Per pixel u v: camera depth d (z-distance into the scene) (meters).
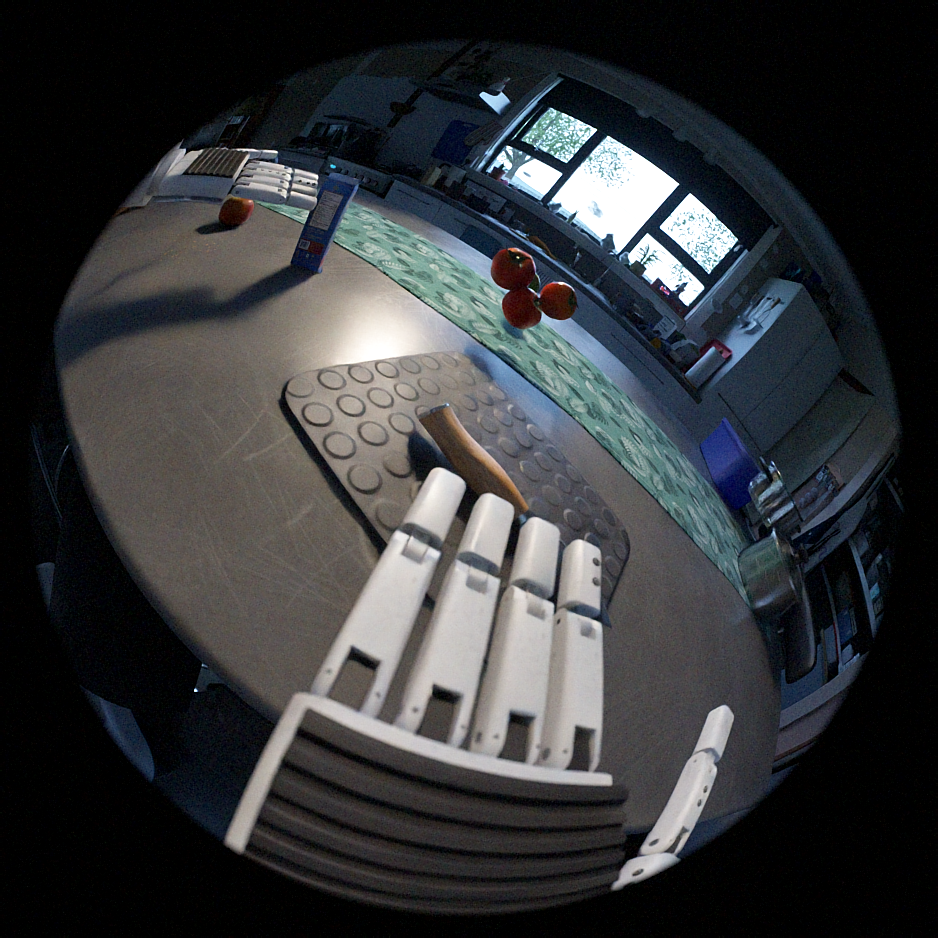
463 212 1.510
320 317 0.263
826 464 1.029
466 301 0.463
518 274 0.353
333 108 1.517
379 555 0.170
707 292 1.745
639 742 0.170
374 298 0.332
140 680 0.200
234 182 0.153
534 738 0.065
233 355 0.190
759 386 1.421
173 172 0.092
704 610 0.317
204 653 0.098
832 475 0.935
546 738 0.072
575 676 0.083
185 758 0.410
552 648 0.099
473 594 0.092
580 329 0.783
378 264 0.398
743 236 1.282
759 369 1.374
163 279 0.184
